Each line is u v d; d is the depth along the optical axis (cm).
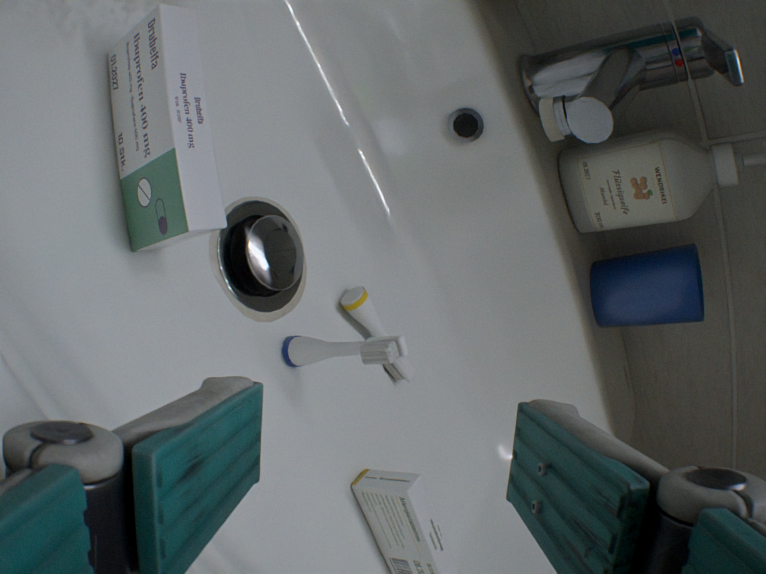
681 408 55.3
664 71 31.0
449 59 33.9
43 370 15.0
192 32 20.5
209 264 26.5
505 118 35.2
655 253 41.5
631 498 6.2
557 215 38.8
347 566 31.1
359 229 36.2
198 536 7.7
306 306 31.7
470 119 35.5
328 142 34.6
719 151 33.6
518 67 36.5
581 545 7.2
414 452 38.3
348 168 35.9
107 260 21.7
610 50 32.1
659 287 39.8
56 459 5.2
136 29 20.4
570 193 40.3
